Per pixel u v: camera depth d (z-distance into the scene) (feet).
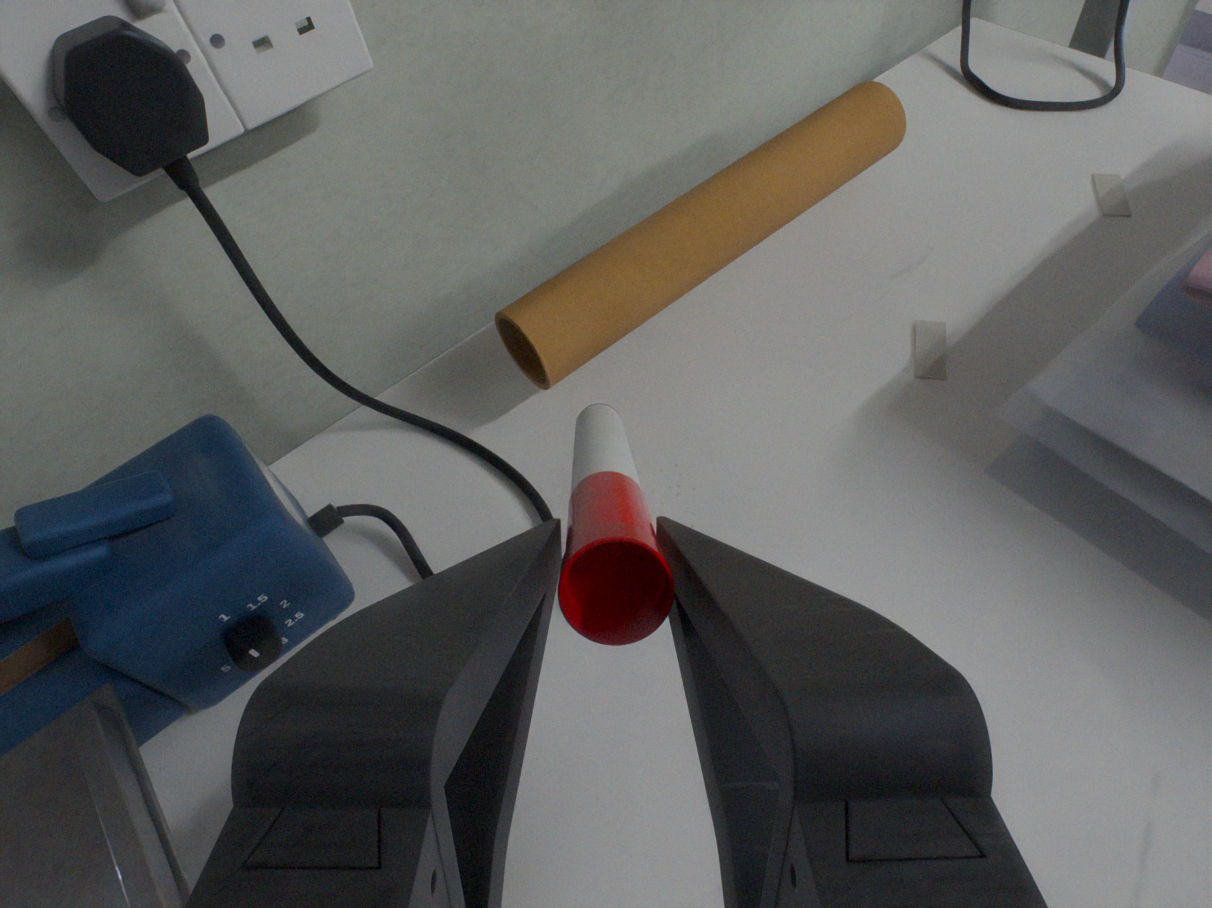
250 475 1.133
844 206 1.848
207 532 1.068
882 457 1.402
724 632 0.302
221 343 1.450
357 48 1.173
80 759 0.954
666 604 0.379
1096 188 1.770
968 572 1.247
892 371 1.521
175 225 1.263
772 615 0.296
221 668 1.166
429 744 0.223
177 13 0.991
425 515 1.453
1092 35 2.349
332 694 0.233
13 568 0.967
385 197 1.494
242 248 1.365
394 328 1.710
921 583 1.246
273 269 1.430
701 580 0.342
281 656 1.264
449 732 0.240
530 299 1.411
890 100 1.682
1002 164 1.872
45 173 1.095
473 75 1.458
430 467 1.522
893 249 1.735
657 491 1.420
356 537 1.443
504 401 1.604
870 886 0.201
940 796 0.225
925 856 0.208
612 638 0.384
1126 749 1.057
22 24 0.892
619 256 1.451
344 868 0.208
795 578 0.338
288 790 0.223
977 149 1.921
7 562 0.972
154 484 1.072
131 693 1.116
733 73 1.929
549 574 0.434
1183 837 0.984
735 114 2.030
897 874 0.204
